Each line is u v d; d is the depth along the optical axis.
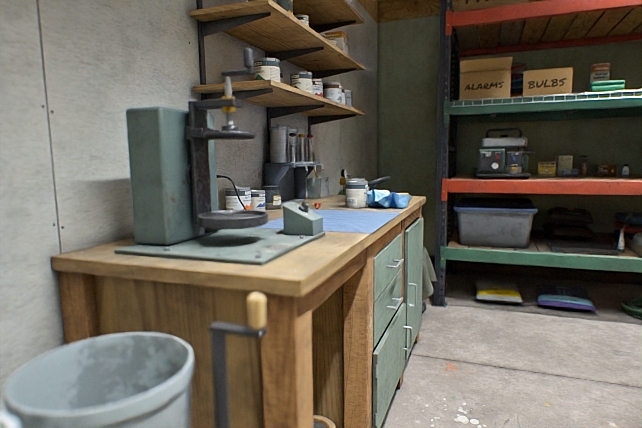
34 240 1.119
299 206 1.365
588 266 2.988
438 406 2.035
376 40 4.343
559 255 3.043
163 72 1.538
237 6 1.562
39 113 1.120
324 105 2.204
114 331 1.179
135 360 0.944
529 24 3.259
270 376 0.977
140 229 1.215
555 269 4.067
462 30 3.392
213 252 1.116
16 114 1.066
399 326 1.991
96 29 1.272
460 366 2.417
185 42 1.642
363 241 1.346
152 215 1.194
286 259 1.080
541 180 3.027
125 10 1.369
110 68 1.323
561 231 3.481
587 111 3.748
